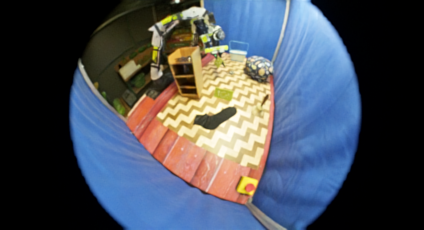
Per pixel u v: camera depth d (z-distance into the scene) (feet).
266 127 1.465
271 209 0.395
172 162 1.150
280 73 1.806
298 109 0.838
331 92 0.262
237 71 2.445
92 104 0.342
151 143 1.290
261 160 1.163
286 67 1.395
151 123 1.510
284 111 1.229
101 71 2.094
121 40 2.472
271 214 0.332
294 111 0.928
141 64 4.694
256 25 1.843
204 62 2.792
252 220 0.367
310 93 0.616
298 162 0.515
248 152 1.241
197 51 1.218
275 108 1.649
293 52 1.040
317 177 0.200
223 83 2.104
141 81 5.274
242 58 2.556
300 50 0.762
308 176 0.302
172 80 2.082
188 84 1.787
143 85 5.693
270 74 1.838
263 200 0.622
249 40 2.468
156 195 0.378
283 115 1.231
